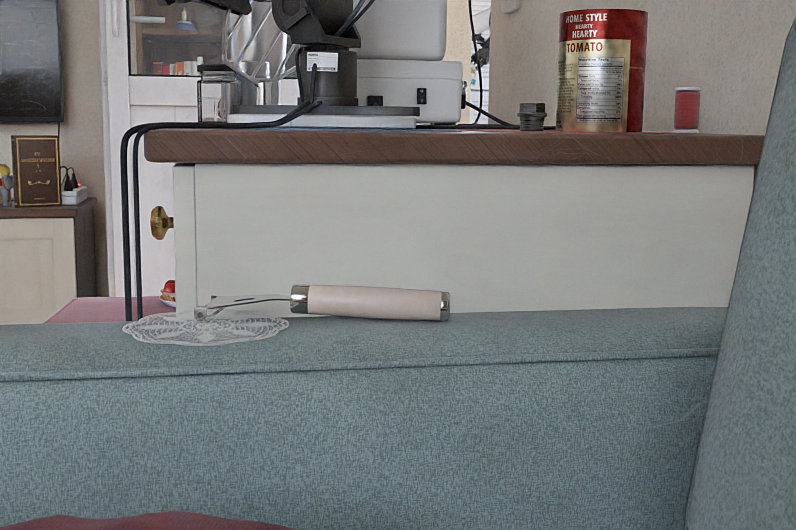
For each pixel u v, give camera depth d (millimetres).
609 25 831
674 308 758
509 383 648
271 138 749
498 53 1723
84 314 1429
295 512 627
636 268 836
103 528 439
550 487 654
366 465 630
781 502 517
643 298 841
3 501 589
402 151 770
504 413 645
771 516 525
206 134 741
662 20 1075
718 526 585
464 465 642
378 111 981
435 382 641
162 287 2528
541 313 732
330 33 1011
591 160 801
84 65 3114
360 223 785
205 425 610
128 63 2421
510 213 807
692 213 837
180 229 761
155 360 620
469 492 645
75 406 596
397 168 783
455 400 640
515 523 653
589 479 658
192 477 611
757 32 883
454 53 2674
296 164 768
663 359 677
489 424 642
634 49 841
